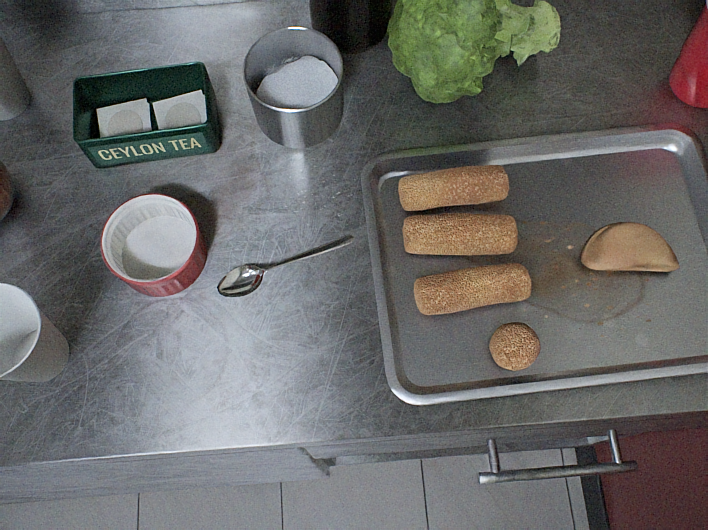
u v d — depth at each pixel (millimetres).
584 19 744
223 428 602
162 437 600
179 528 1417
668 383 610
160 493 1441
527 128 700
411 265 649
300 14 752
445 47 610
